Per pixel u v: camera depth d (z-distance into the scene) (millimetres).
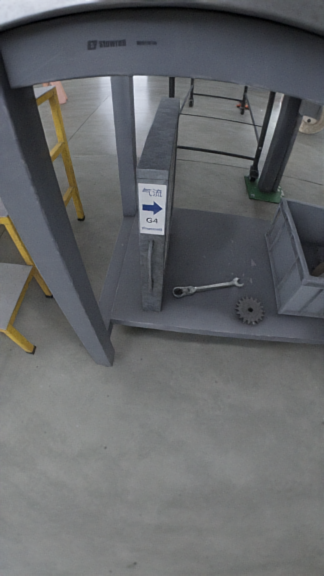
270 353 780
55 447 630
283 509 505
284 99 850
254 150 1531
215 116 1875
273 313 651
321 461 569
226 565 426
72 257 353
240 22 99
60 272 345
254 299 676
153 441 646
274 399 696
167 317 652
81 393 723
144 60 131
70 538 480
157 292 580
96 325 521
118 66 136
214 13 97
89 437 651
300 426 640
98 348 604
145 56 128
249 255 762
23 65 133
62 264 328
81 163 1420
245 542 462
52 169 254
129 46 123
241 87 2607
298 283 560
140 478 588
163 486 574
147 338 821
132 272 730
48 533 482
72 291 385
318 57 102
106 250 1028
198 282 709
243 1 69
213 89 2436
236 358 776
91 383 741
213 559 441
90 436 653
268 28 97
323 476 541
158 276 528
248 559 429
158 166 327
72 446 634
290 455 595
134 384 740
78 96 2305
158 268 505
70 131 1719
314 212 667
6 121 165
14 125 171
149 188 350
